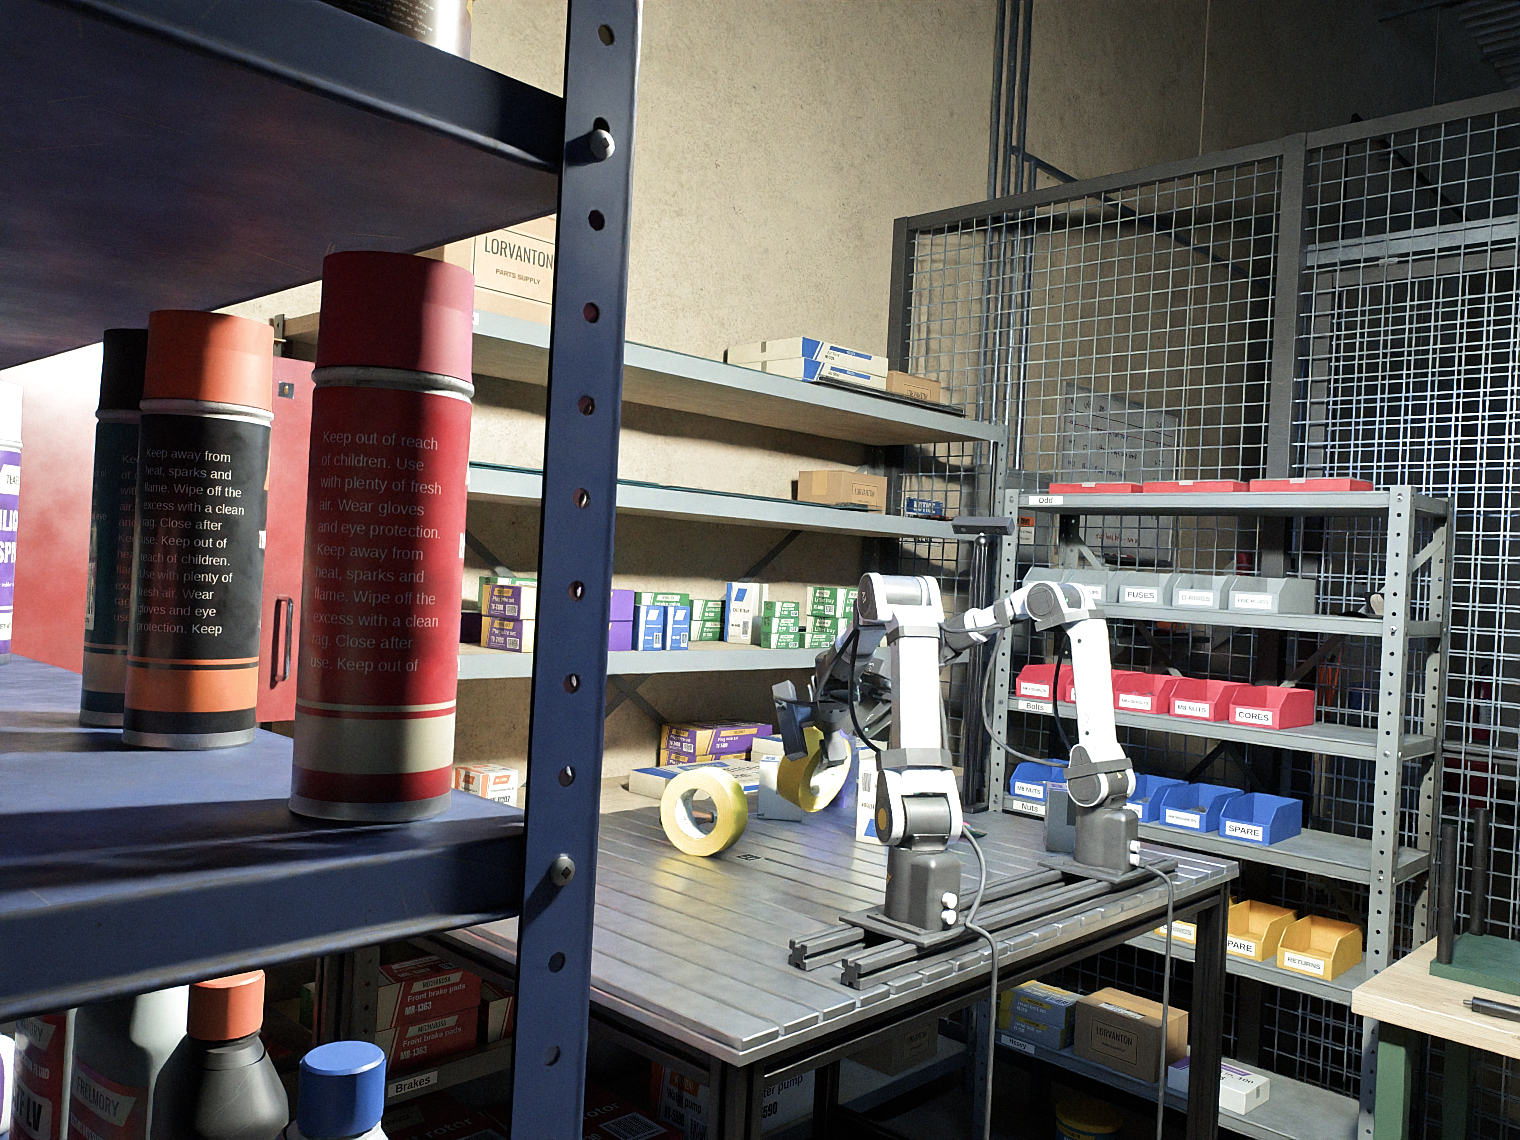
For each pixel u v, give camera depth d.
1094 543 4.510
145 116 0.441
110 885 0.382
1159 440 4.865
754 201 3.151
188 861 0.415
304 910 0.416
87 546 1.741
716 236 3.057
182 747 0.630
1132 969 4.306
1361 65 6.428
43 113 0.444
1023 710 2.837
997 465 3.192
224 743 0.643
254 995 0.617
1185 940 2.567
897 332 3.549
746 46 3.110
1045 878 1.735
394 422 0.485
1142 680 2.791
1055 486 2.898
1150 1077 2.595
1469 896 5.670
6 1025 1.846
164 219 0.582
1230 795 2.630
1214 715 2.544
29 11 0.358
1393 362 7.000
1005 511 2.891
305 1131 0.514
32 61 0.396
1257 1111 2.483
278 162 0.486
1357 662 6.735
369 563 0.483
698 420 3.035
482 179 0.494
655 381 2.505
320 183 0.511
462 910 0.462
